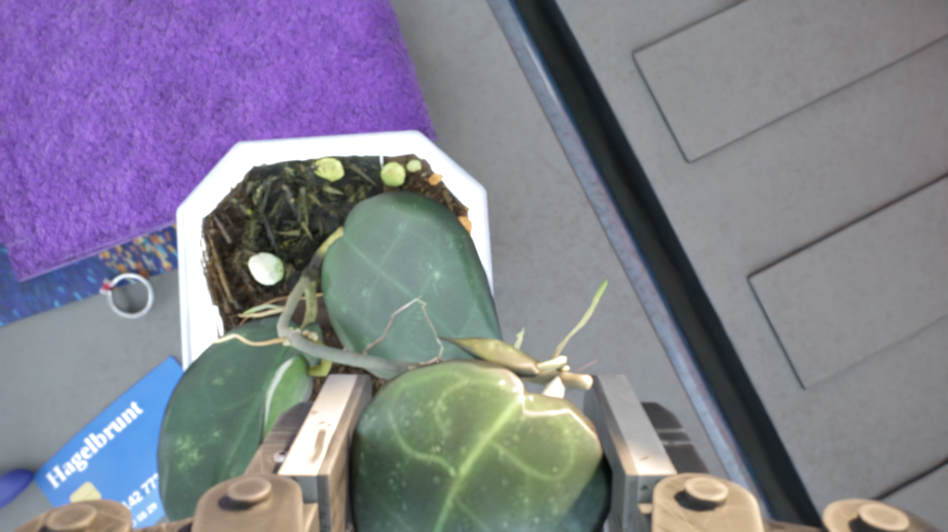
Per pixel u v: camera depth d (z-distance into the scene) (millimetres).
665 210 341
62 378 326
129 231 314
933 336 338
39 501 322
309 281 211
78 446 323
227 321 223
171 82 318
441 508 101
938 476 330
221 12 323
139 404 325
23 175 313
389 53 323
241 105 320
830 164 343
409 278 186
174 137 316
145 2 320
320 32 322
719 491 84
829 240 337
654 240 377
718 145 339
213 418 192
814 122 345
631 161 352
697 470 101
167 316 329
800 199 342
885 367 337
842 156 344
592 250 335
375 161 218
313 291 213
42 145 314
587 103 376
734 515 82
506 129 338
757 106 341
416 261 183
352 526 110
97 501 84
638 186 360
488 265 206
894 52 344
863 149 344
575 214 336
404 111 321
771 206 341
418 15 341
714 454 329
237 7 323
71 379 326
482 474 101
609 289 334
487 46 341
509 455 101
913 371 337
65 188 313
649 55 342
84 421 325
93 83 317
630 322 333
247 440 186
